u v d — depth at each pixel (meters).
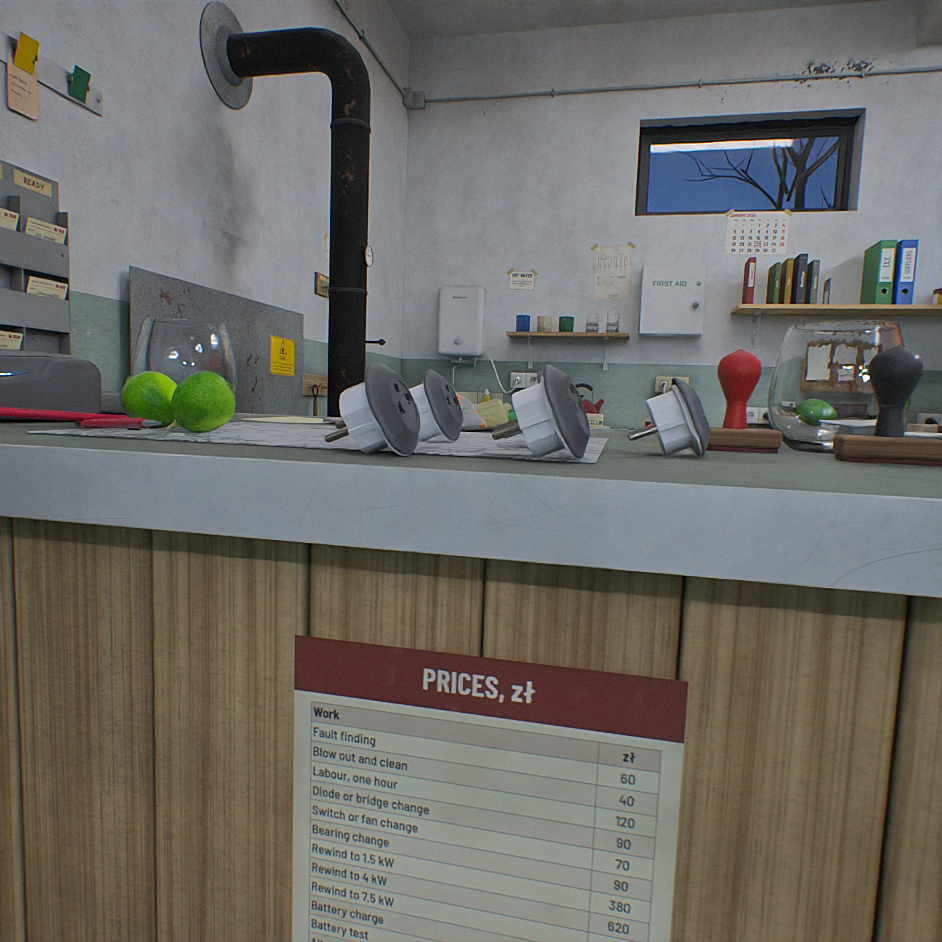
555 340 3.880
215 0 2.135
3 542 0.426
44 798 0.439
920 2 3.335
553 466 0.347
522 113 3.804
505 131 3.834
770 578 0.279
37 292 1.521
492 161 3.865
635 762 0.346
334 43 2.070
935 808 0.319
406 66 3.874
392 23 3.624
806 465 0.410
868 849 0.329
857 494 0.270
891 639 0.318
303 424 0.720
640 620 0.342
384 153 3.619
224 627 0.396
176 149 1.996
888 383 0.447
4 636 0.432
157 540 0.400
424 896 0.380
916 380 0.443
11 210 1.468
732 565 0.282
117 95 1.760
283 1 2.532
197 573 0.396
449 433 0.474
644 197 3.866
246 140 2.347
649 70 3.638
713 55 3.562
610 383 3.834
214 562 0.393
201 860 0.414
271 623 0.388
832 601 0.322
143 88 1.850
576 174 3.770
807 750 0.331
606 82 3.691
